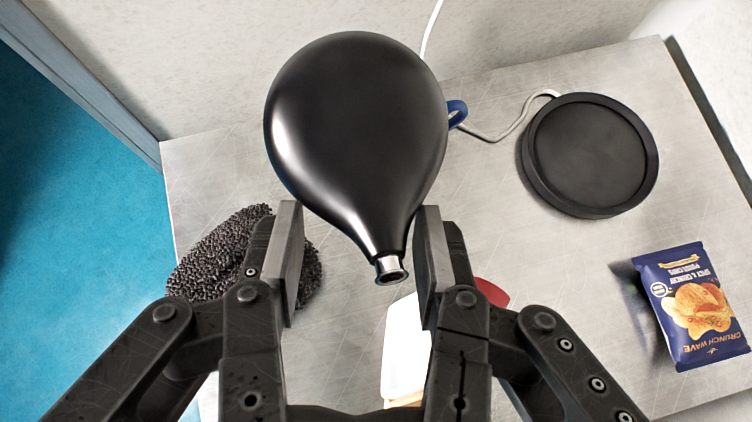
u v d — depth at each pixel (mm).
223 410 78
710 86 636
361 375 499
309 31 500
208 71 519
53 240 1418
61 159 1497
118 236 1431
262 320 100
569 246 553
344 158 126
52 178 1476
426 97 129
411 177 129
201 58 495
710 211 575
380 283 125
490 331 107
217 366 109
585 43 696
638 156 575
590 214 545
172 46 465
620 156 574
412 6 506
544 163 566
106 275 1395
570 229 560
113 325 1353
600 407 87
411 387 399
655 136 603
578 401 88
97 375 87
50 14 390
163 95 539
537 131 581
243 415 78
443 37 579
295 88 127
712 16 607
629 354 519
